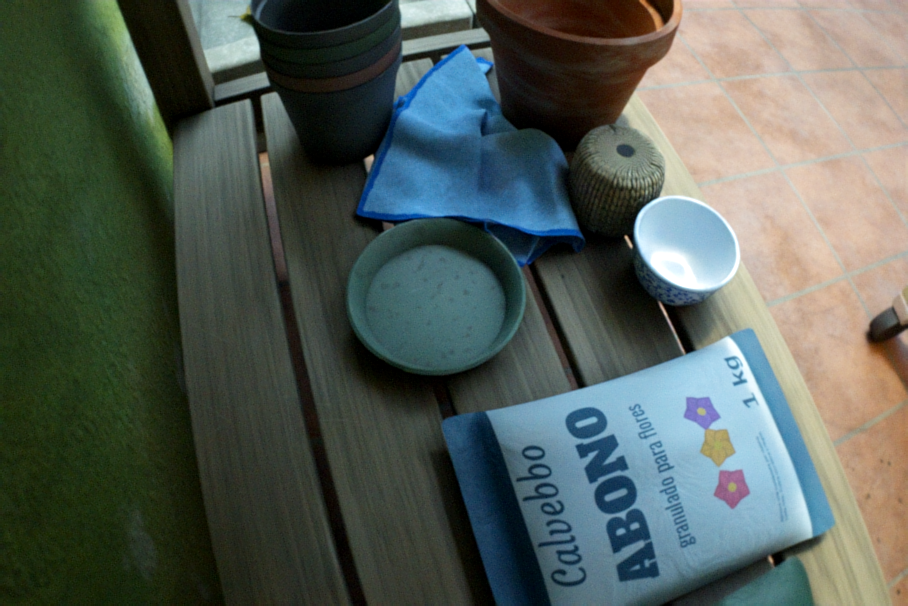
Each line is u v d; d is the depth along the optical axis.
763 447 0.372
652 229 0.481
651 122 0.581
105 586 0.296
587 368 0.451
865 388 0.675
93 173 0.454
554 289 0.484
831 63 1.010
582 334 0.465
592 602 0.335
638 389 0.394
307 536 0.387
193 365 0.446
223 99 0.593
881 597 0.353
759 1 1.100
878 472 0.618
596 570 0.337
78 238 0.402
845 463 0.626
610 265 0.496
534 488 0.368
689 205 0.464
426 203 0.504
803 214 0.811
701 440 0.361
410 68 0.611
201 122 0.574
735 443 0.366
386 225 0.782
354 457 0.416
